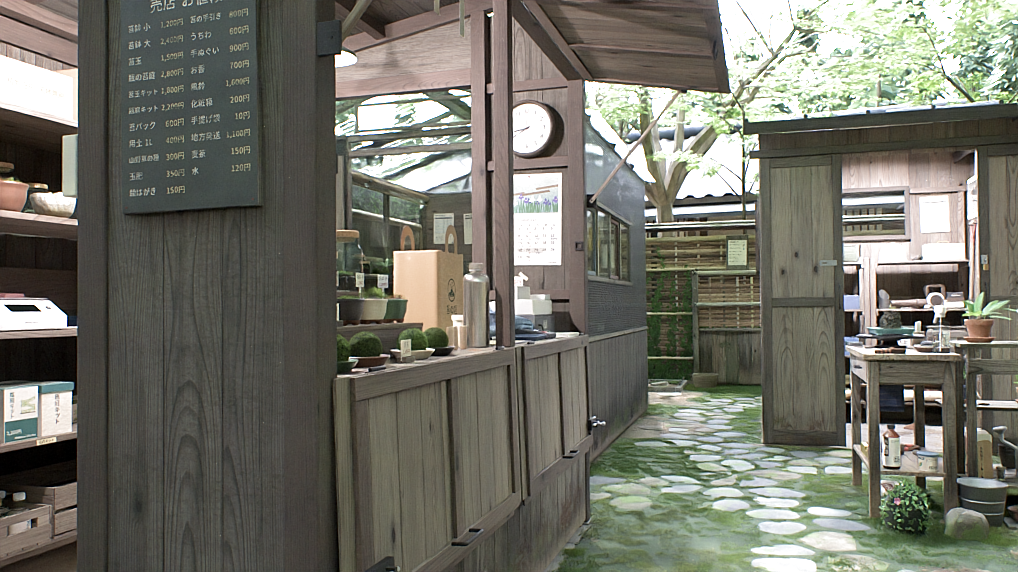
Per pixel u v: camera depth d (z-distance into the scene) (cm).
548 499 291.0
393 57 388.7
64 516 272.9
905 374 357.7
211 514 146.6
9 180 258.4
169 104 149.0
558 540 304.6
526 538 263.2
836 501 390.7
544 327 336.9
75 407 298.7
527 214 369.5
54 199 273.5
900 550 312.5
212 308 147.2
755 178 992.6
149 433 151.0
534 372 270.0
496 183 250.9
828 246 540.0
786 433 545.4
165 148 149.1
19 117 262.5
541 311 336.6
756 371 942.8
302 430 140.6
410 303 275.5
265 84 144.6
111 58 155.0
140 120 150.9
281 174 143.3
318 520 139.6
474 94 372.9
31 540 259.6
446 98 504.7
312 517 139.7
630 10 256.3
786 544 322.6
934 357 351.6
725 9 1113.4
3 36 300.6
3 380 302.1
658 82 340.5
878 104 4211.2
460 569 205.4
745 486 426.1
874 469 359.9
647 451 530.5
